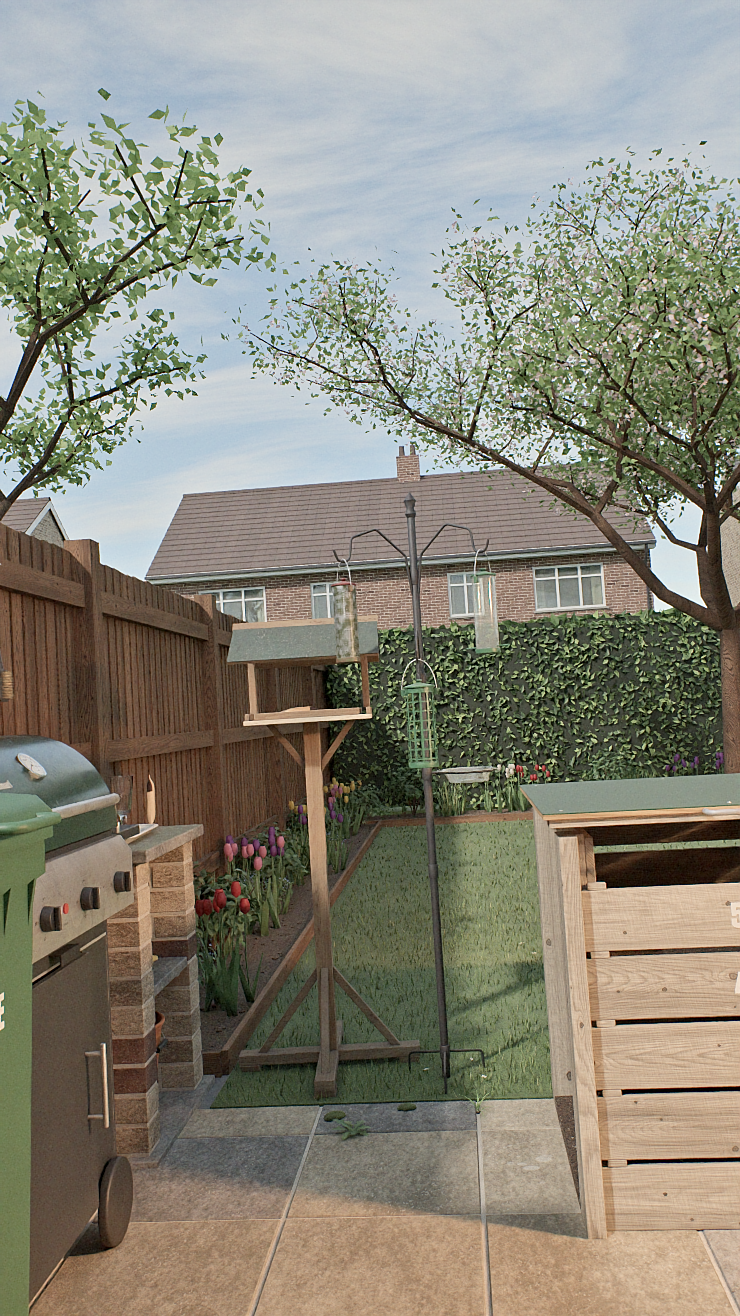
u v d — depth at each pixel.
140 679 4.801
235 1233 2.358
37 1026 2.002
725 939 2.278
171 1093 3.228
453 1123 2.898
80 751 3.862
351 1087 3.187
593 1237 2.237
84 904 2.124
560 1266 2.139
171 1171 2.704
